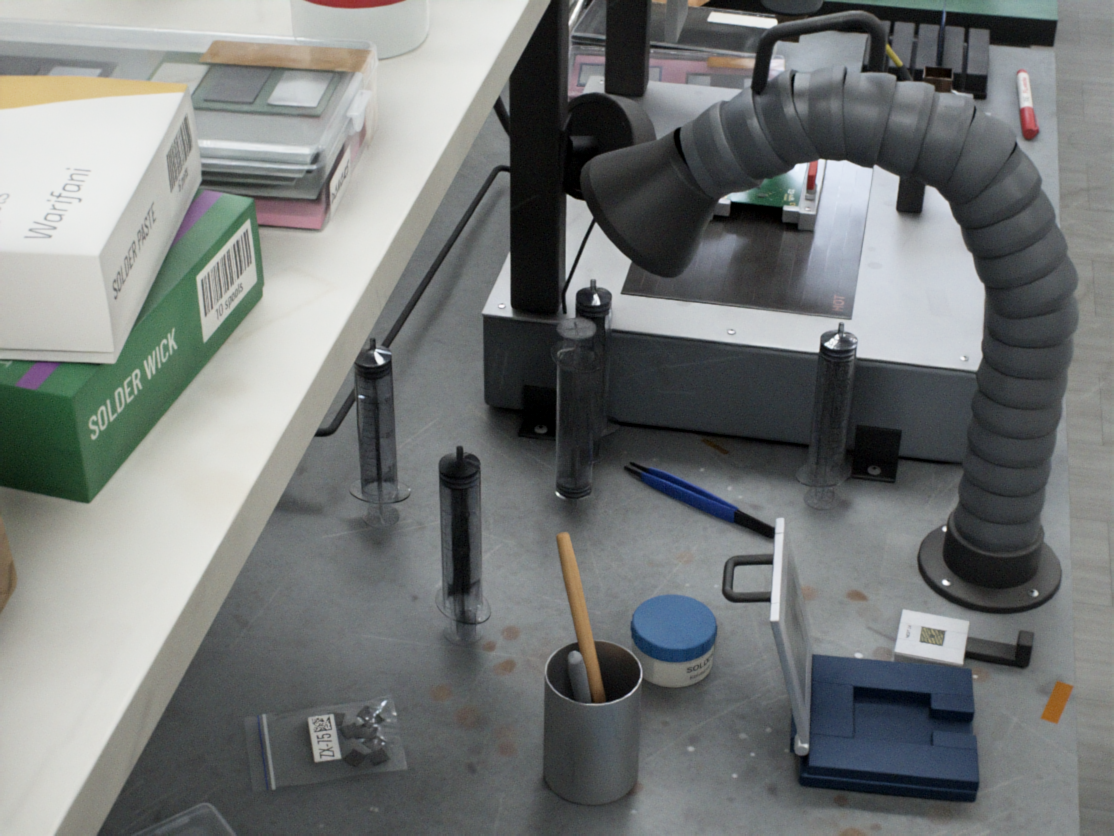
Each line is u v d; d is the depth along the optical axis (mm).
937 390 1257
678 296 1314
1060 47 3841
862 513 1252
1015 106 1774
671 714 1092
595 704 989
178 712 1088
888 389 1264
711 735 1078
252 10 888
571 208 1421
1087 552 2480
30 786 475
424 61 843
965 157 1030
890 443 1284
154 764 1054
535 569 1199
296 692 1103
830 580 1194
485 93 835
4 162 586
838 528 1238
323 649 1135
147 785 1041
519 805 1031
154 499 574
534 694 1104
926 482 1281
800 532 1234
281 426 607
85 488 567
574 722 998
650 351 1285
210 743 1068
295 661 1125
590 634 1022
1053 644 1146
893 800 1037
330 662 1125
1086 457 2658
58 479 568
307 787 1041
